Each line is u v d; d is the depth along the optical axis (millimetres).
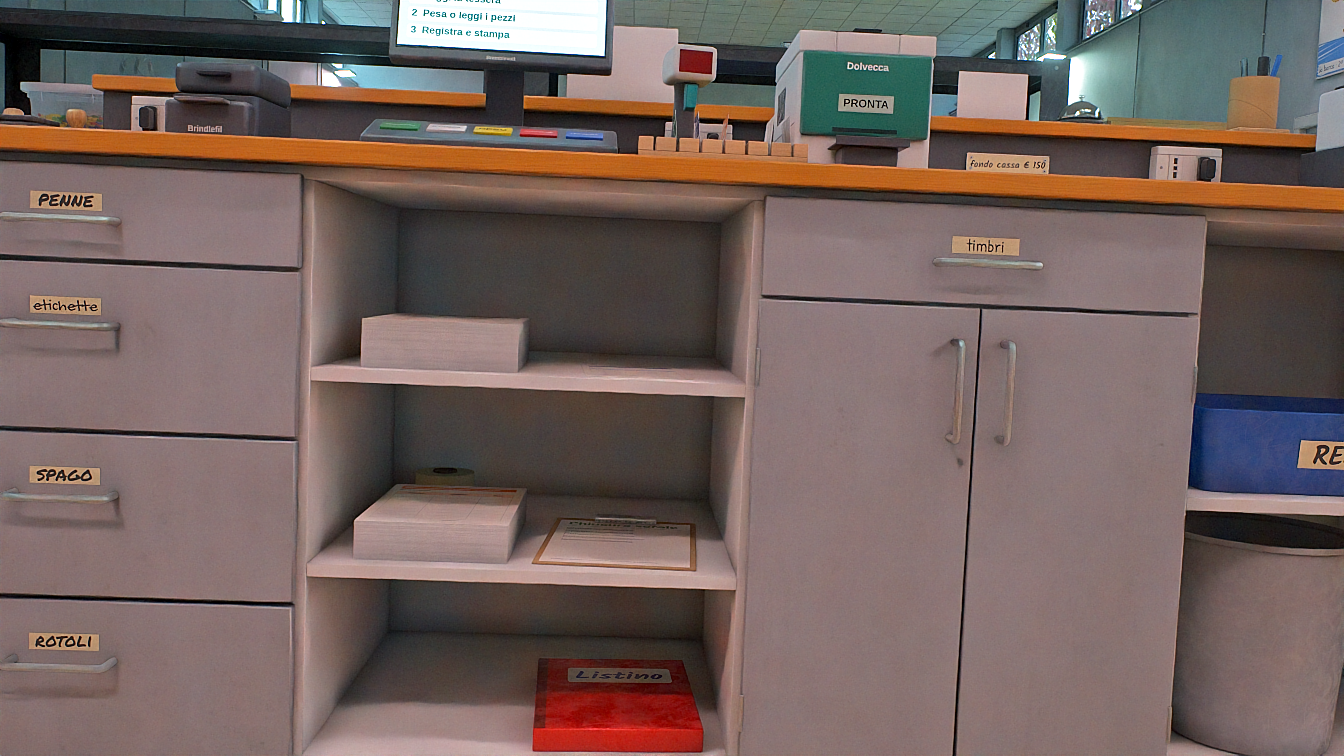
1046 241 1567
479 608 2183
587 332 2153
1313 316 2204
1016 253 1567
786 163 1527
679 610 2198
